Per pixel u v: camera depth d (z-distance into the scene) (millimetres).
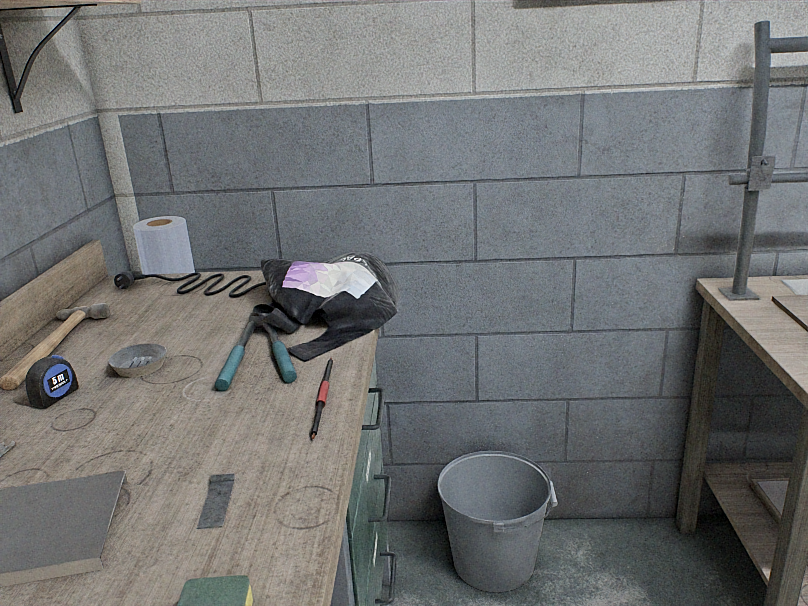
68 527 803
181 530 816
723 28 1569
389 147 1702
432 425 2008
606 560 1956
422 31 1596
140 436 1006
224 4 1590
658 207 1734
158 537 806
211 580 697
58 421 1056
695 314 1842
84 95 1639
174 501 866
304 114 1679
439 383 1954
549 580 1899
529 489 1969
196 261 1839
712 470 1954
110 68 1655
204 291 1536
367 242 1800
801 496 1336
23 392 1146
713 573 1893
